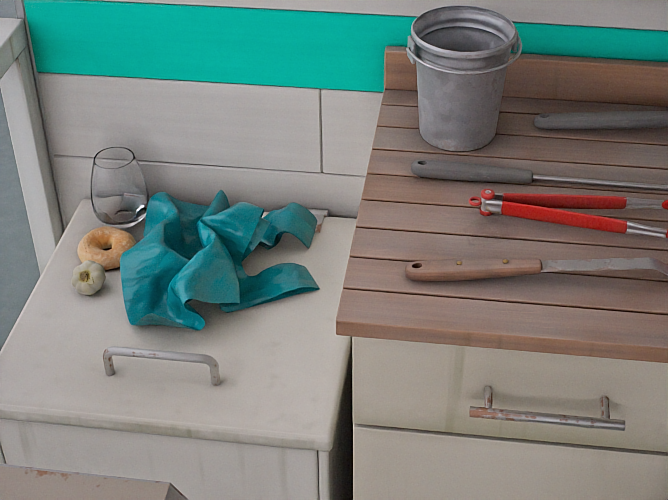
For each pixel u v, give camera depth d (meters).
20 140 1.704
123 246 1.647
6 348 1.516
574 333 1.184
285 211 1.672
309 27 1.569
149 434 1.435
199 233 1.561
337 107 1.641
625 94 1.536
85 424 1.427
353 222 1.728
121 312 1.571
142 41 1.620
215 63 1.625
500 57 1.382
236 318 1.558
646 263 1.235
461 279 1.244
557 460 1.336
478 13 1.454
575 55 1.538
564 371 1.249
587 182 1.391
